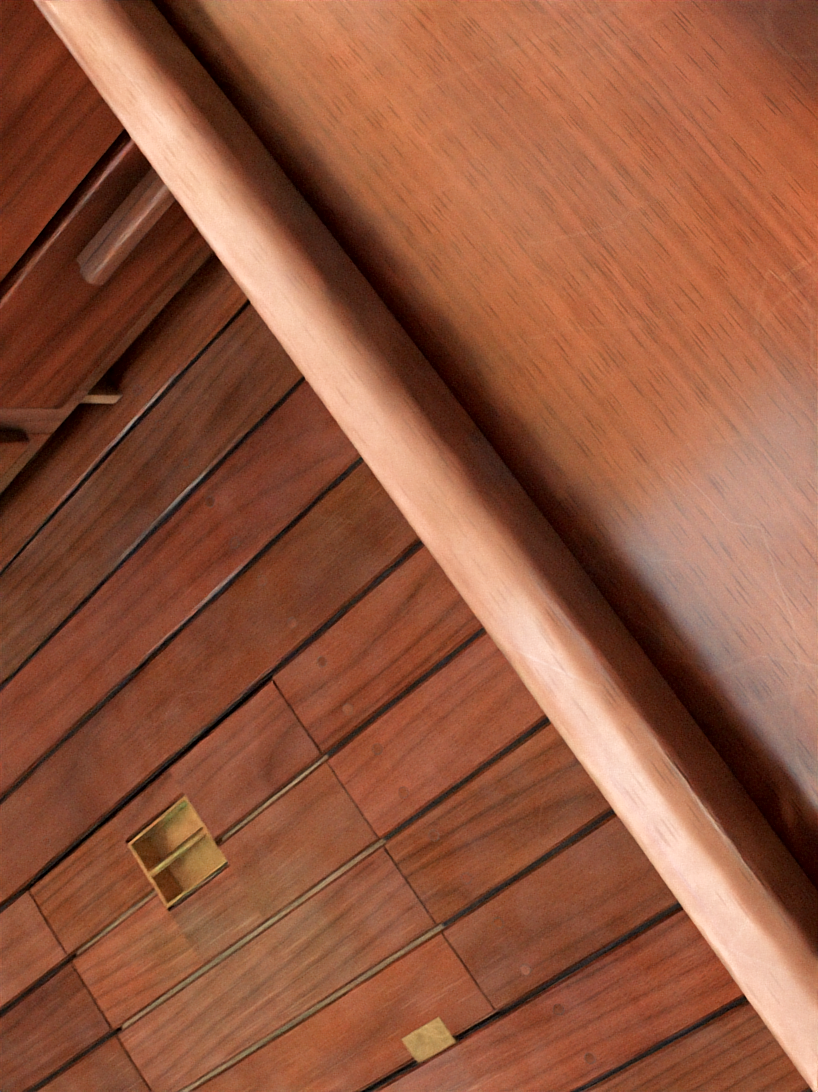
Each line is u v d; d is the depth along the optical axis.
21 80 0.838
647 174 0.246
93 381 1.310
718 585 0.247
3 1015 1.609
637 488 0.253
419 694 1.273
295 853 1.362
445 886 1.277
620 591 0.256
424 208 0.270
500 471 0.255
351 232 0.279
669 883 0.226
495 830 1.245
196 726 1.411
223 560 1.374
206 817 1.416
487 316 0.265
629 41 0.245
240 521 1.359
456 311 0.268
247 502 1.353
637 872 1.178
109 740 1.474
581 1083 1.223
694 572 0.249
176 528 1.401
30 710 1.532
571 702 0.230
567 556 0.252
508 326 0.263
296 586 1.332
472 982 1.272
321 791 1.339
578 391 0.257
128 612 1.444
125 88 0.267
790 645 0.241
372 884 1.319
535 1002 1.240
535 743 1.217
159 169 0.266
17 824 1.561
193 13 0.294
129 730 1.458
